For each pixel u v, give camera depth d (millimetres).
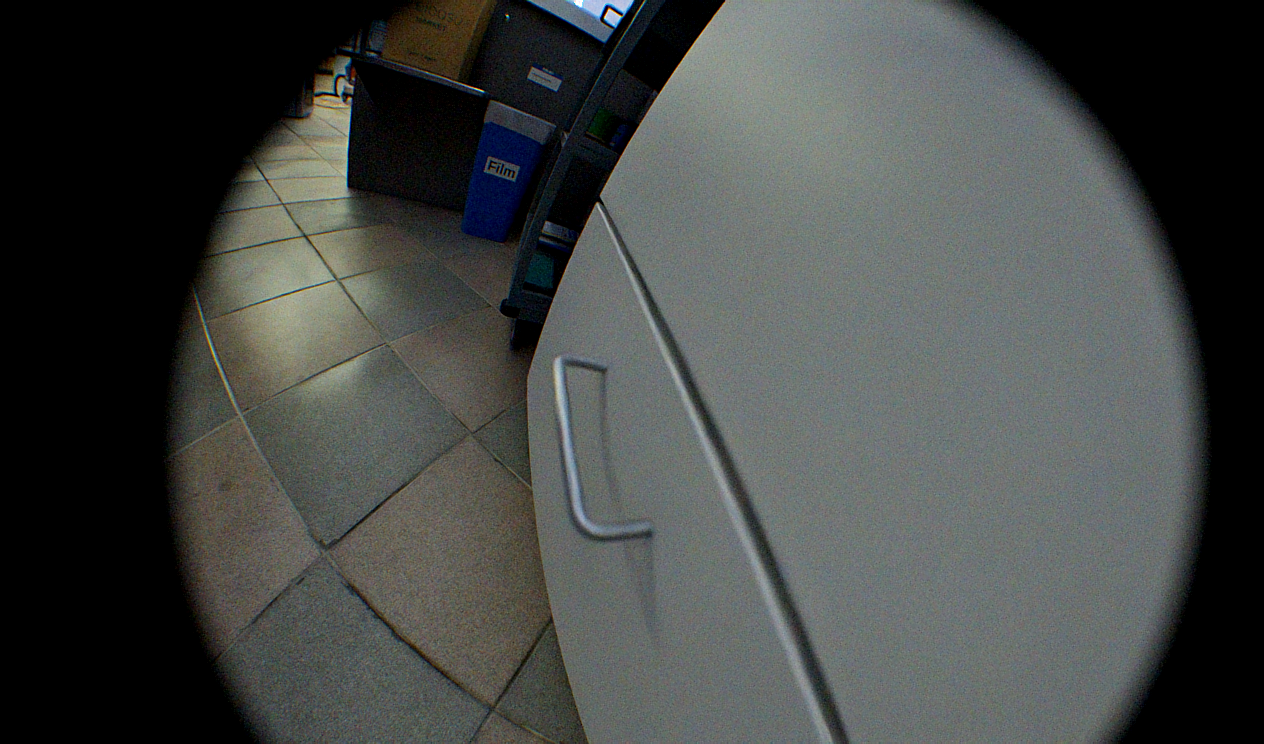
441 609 312
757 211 109
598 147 352
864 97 64
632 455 177
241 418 197
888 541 69
